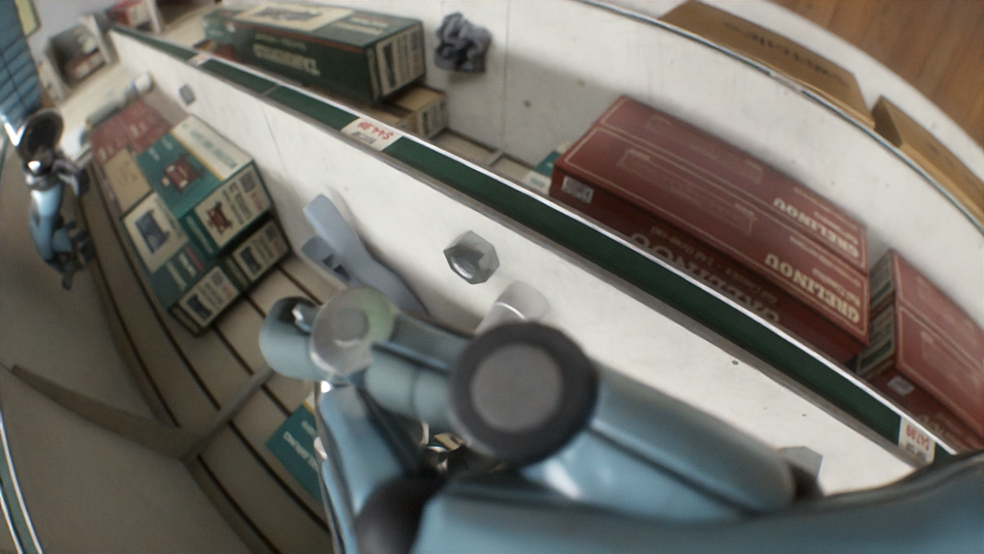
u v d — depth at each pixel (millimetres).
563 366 58
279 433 366
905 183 340
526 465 54
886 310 361
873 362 345
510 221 223
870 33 514
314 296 598
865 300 345
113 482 219
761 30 577
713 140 497
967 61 355
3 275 211
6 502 79
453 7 605
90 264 598
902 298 349
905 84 459
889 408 155
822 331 347
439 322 79
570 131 661
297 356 75
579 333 258
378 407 80
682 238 400
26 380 175
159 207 555
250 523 386
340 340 71
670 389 238
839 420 156
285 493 413
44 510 106
